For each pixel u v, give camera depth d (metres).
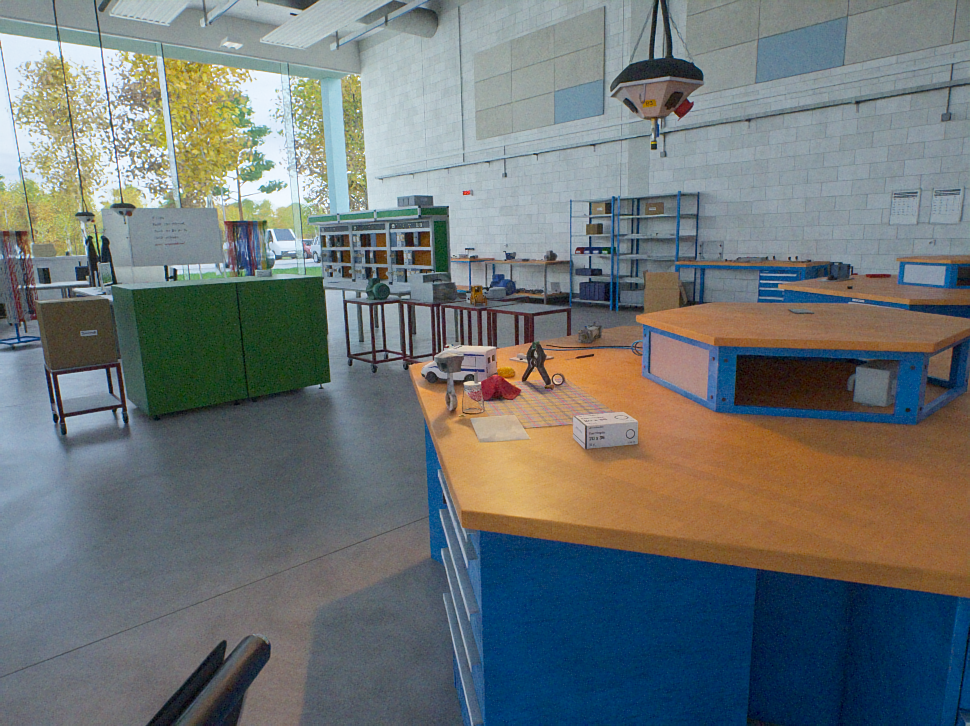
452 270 15.591
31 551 2.955
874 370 1.835
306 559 2.810
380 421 4.885
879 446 1.509
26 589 2.628
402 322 6.641
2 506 3.478
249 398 5.713
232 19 15.070
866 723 1.479
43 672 2.113
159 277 14.380
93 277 10.530
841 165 8.642
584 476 1.375
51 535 3.113
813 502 1.214
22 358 8.097
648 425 1.721
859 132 8.417
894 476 1.328
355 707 1.916
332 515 3.249
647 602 1.389
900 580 0.986
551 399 2.012
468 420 1.814
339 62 16.957
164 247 13.236
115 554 2.904
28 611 2.469
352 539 2.985
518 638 1.347
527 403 1.973
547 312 5.389
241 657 0.744
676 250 10.115
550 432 1.685
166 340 5.002
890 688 1.315
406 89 15.897
